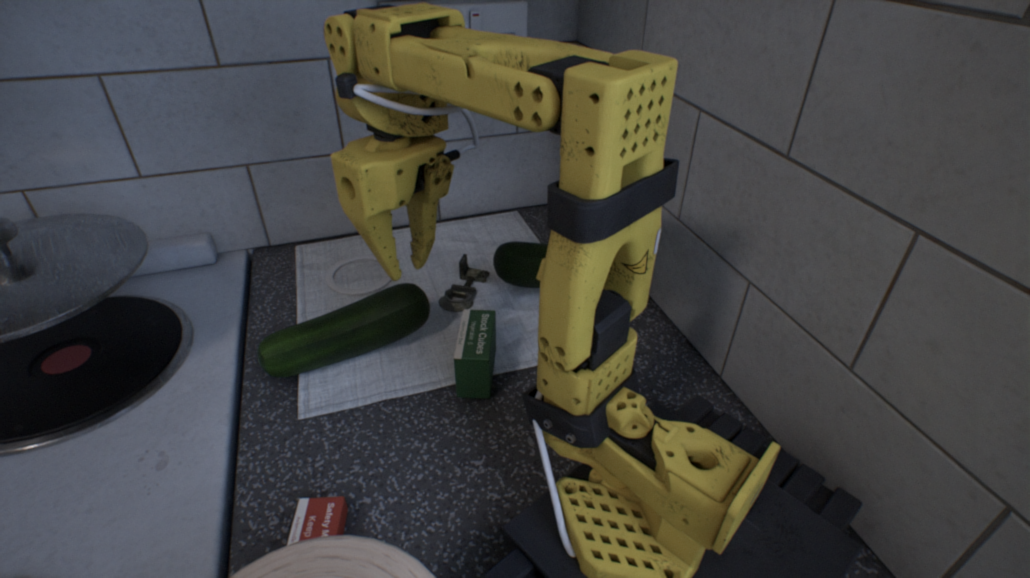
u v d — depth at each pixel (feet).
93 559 1.141
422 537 1.199
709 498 0.862
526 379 1.591
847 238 1.100
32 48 1.577
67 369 1.555
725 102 1.369
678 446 0.934
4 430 1.374
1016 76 0.782
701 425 1.323
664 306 1.831
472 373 1.466
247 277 2.027
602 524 1.013
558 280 0.805
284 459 1.356
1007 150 0.808
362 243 2.162
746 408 1.510
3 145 1.680
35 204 1.794
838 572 0.995
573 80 0.679
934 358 0.970
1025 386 0.842
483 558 1.163
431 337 1.723
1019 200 0.805
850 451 1.188
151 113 1.760
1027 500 0.869
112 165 1.805
